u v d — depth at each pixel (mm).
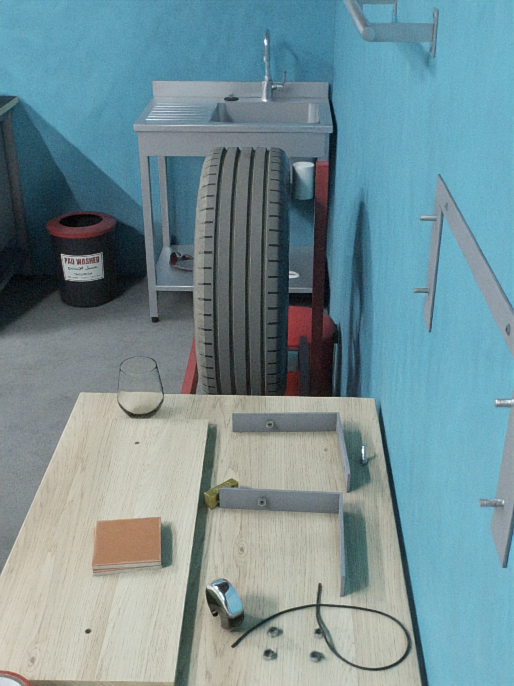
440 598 1002
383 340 1636
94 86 3816
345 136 2856
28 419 3065
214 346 1867
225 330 1843
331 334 2850
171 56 3741
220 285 1817
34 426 3024
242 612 1112
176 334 3668
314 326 2180
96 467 1440
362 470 1460
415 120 1264
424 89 1184
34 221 4134
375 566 1249
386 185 1628
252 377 1918
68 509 1340
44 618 1136
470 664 837
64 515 1327
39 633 1112
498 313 733
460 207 922
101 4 3651
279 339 1857
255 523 1336
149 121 3375
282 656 1100
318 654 1096
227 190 1865
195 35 3696
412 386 1251
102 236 3778
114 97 3836
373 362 1817
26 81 3818
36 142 3948
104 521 1286
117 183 4026
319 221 2045
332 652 1106
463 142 912
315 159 3442
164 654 1081
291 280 3730
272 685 1059
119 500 1360
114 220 3866
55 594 1175
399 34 1103
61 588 1185
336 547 1286
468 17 897
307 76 3759
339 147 3191
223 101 3713
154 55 3742
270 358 1877
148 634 1110
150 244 3591
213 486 1421
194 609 1174
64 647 1091
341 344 2888
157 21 3675
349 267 2571
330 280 3702
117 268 4235
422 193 1187
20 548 1285
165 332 3685
